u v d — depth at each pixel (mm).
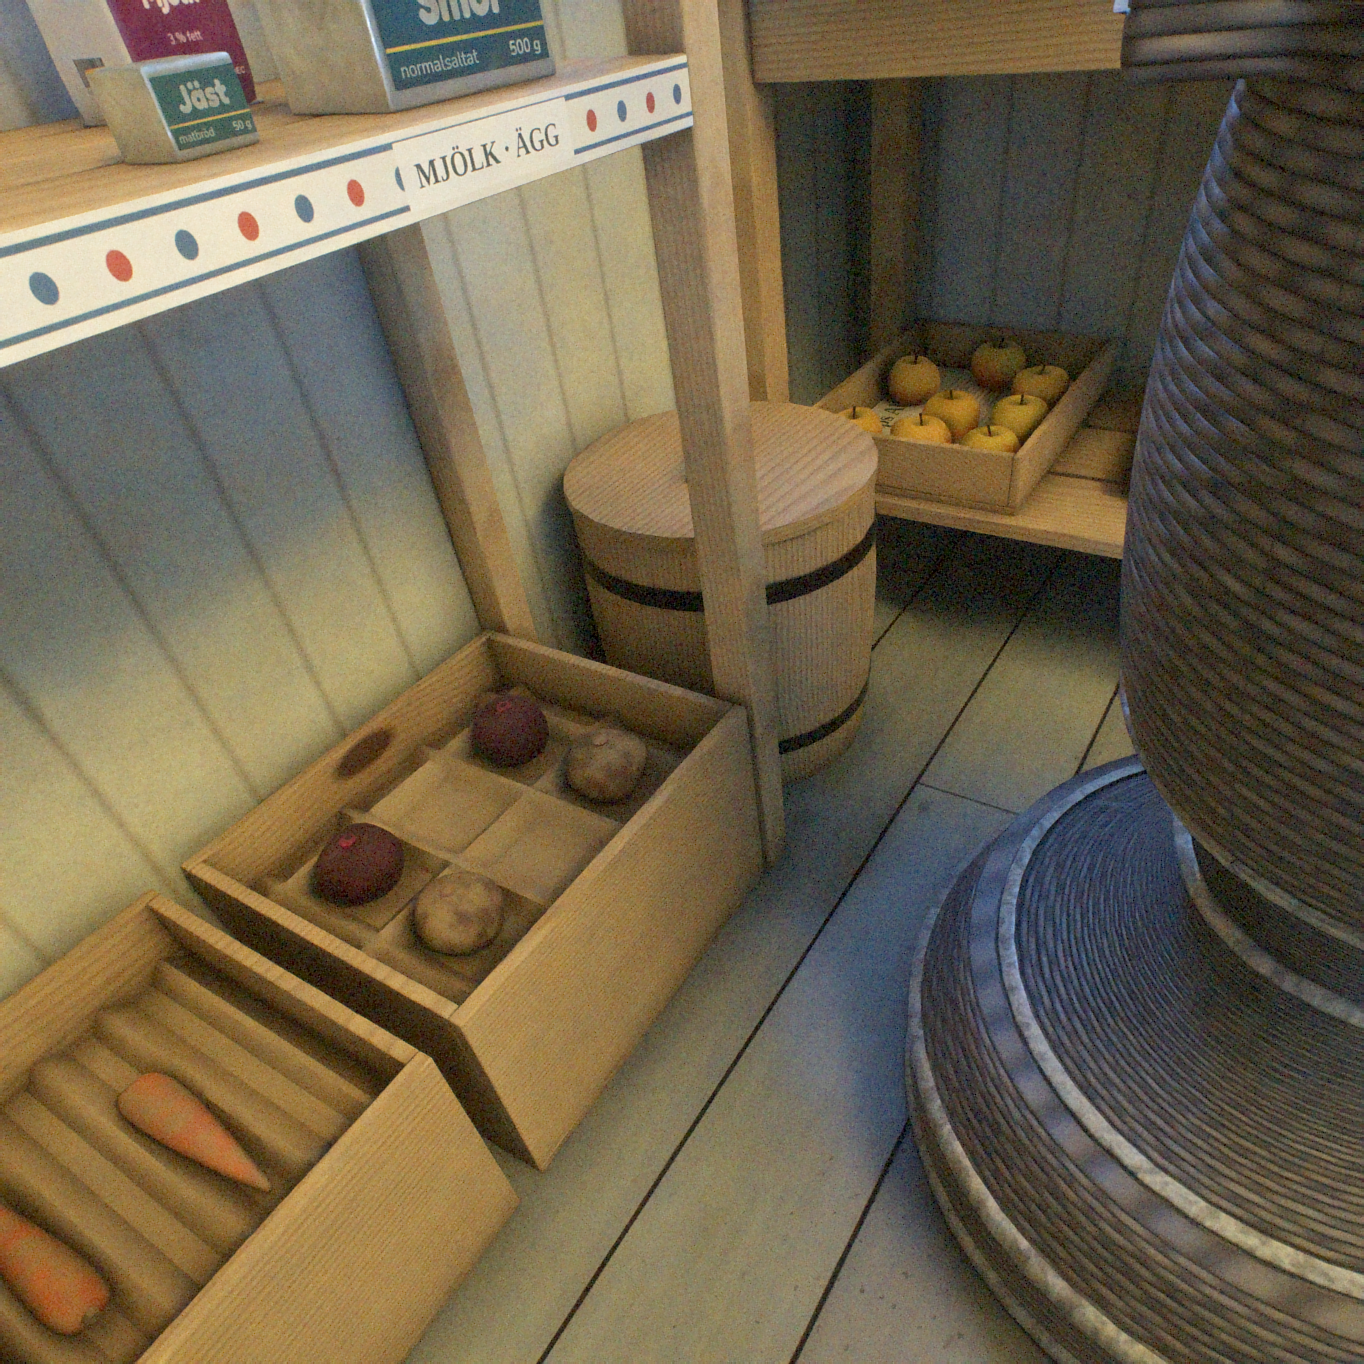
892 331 1400
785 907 943
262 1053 672
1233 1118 533
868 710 1164
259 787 802
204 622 717
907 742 1113
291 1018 692
